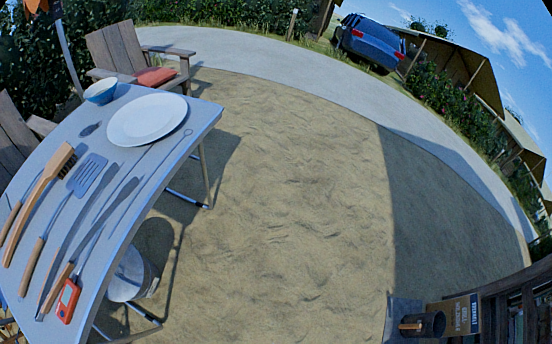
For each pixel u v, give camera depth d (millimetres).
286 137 1542
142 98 441
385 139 1976
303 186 1269
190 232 919
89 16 759
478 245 1335
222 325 682
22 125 375
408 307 848
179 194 1007
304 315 783
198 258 850
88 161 303
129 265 523
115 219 257
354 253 1044
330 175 1394
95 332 431
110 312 534
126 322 541
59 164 233
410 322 679
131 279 498
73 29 689
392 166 1683
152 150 365
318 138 1636
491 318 446
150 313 616
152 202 313
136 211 279
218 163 1233
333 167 1454
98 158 312
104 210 258
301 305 813
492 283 511
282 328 726
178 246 857
